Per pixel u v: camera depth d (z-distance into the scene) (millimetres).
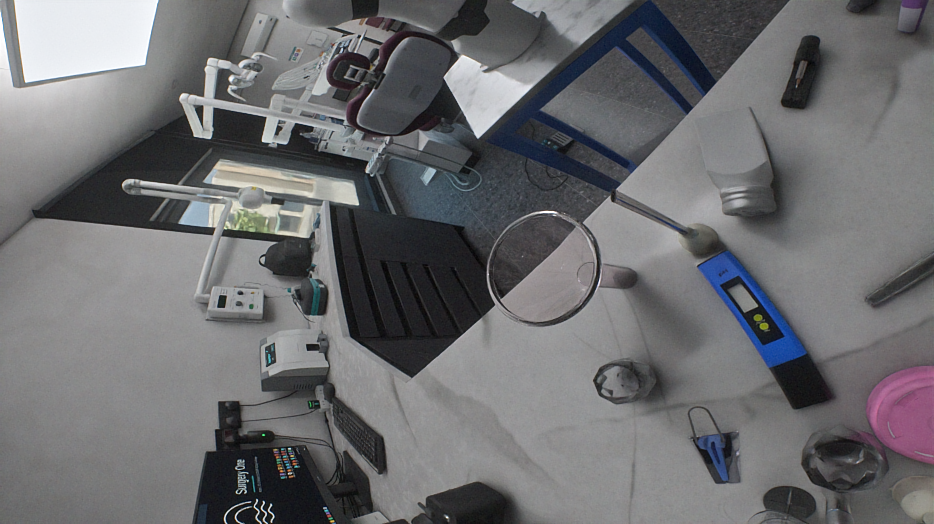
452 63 1273
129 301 1079
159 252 1384
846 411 120
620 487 231
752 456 157
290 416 1075
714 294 216
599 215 316
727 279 198
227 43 3016
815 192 158
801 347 150
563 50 369
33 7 391
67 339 776
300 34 3464
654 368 245
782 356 157
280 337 1158
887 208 118
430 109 1418
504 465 357
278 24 3195
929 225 98
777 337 163
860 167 131
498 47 436
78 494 436
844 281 140
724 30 855
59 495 402
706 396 202
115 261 1175
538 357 353
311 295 1189
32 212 984
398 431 611
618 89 1324
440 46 1134
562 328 334
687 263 238
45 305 797
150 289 1194
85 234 1159
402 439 593
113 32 806
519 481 330
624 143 1302
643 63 662
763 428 160
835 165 144
